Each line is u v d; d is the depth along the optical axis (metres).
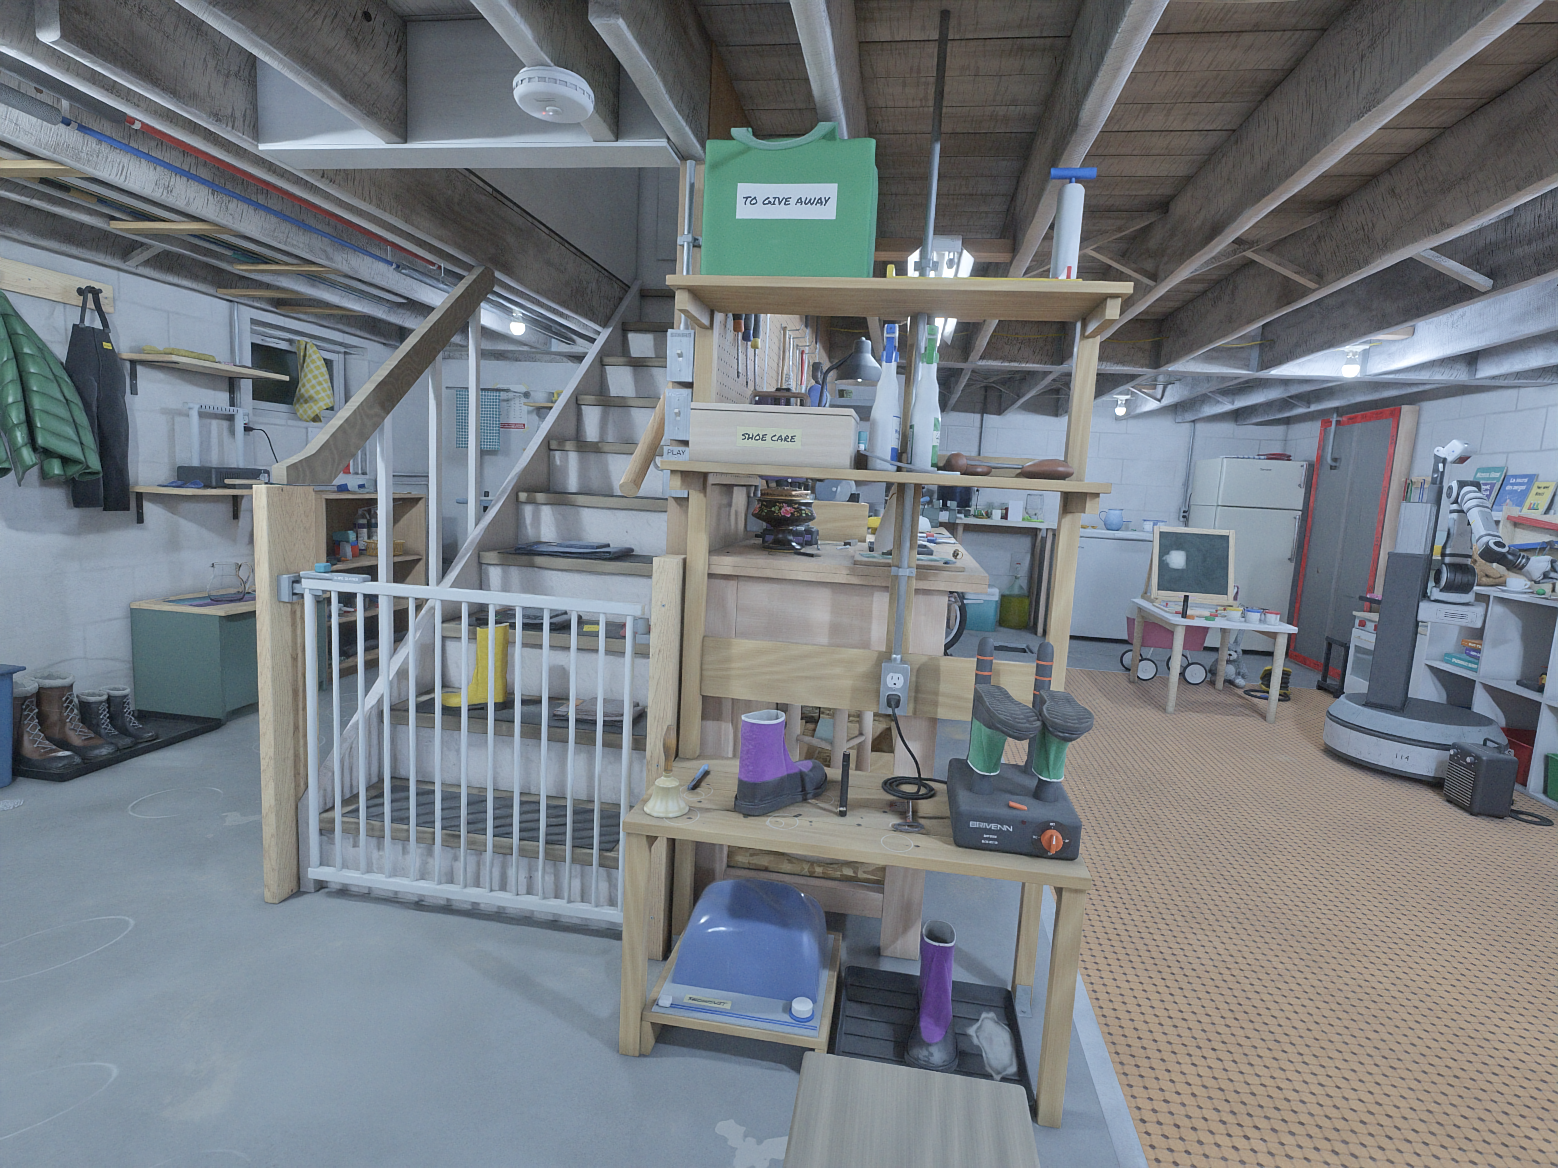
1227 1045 1.585
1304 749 3.591
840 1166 0.460
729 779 1.632
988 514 6.285
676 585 1.662
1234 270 2.994
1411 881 2.346
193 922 1.816
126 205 2.234
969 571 1.739
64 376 2.654
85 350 2.820
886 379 1.498
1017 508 6.081
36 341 2.604
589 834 1.923
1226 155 1.922
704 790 1.567
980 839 1.363
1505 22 1.044
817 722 3.050
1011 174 2.211
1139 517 6.490
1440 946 1.997
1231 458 5.728
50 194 2.232
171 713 3.141
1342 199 2.257
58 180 2.053
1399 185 1.981
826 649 1.681
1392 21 1.252
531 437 4.922
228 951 1.717
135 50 1.419
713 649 1.720
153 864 2.059
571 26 1.339
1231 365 3.826
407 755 2.200
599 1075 1.423
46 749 2.591
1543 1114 1.447
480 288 2.582
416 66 1.617
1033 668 1.618
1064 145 1.502
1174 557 4.602
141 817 2.317
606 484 3.060
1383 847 2.575
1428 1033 1.657
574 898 1.890
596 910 1.812
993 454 6.613
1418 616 3.278
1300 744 3.665
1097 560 5.971
